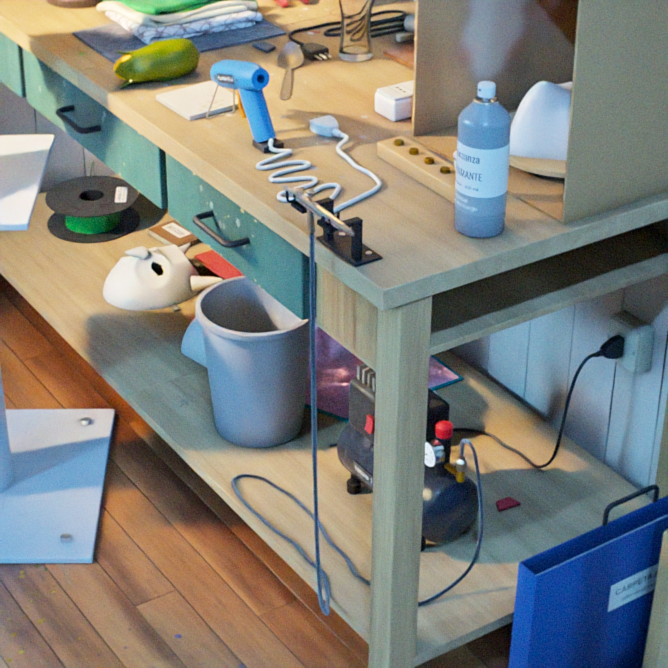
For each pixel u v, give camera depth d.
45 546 2.776
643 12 2.017
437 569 2.491
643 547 2.344
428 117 2.332
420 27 2.249
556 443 2.619
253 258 2.244
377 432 2.125
